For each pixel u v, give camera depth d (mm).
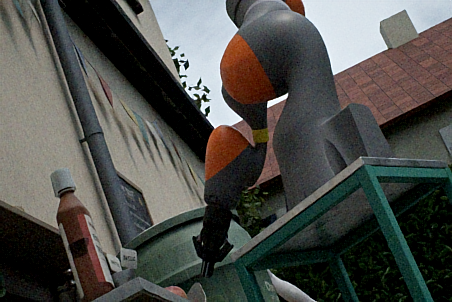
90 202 3363
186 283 2657
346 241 1909
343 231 1857
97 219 3356
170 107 5956
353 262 6925
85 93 3628
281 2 2041
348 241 1905
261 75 1793
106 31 4790
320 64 1770
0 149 2655
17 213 1992
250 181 2241
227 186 2199
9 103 2926
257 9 1996
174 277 2662
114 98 4665
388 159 1576
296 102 1739
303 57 1766
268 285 2801
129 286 1438
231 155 2199
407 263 1430
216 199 2200
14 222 2023
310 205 1571
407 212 6992
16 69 3169
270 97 1836
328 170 1651
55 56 3813
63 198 1575
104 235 3354
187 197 5548
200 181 6387
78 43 4382
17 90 3074
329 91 1759
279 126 1755
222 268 2690
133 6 6832
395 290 6780
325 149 1681
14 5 3515
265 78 1795
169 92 5785
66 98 3688
